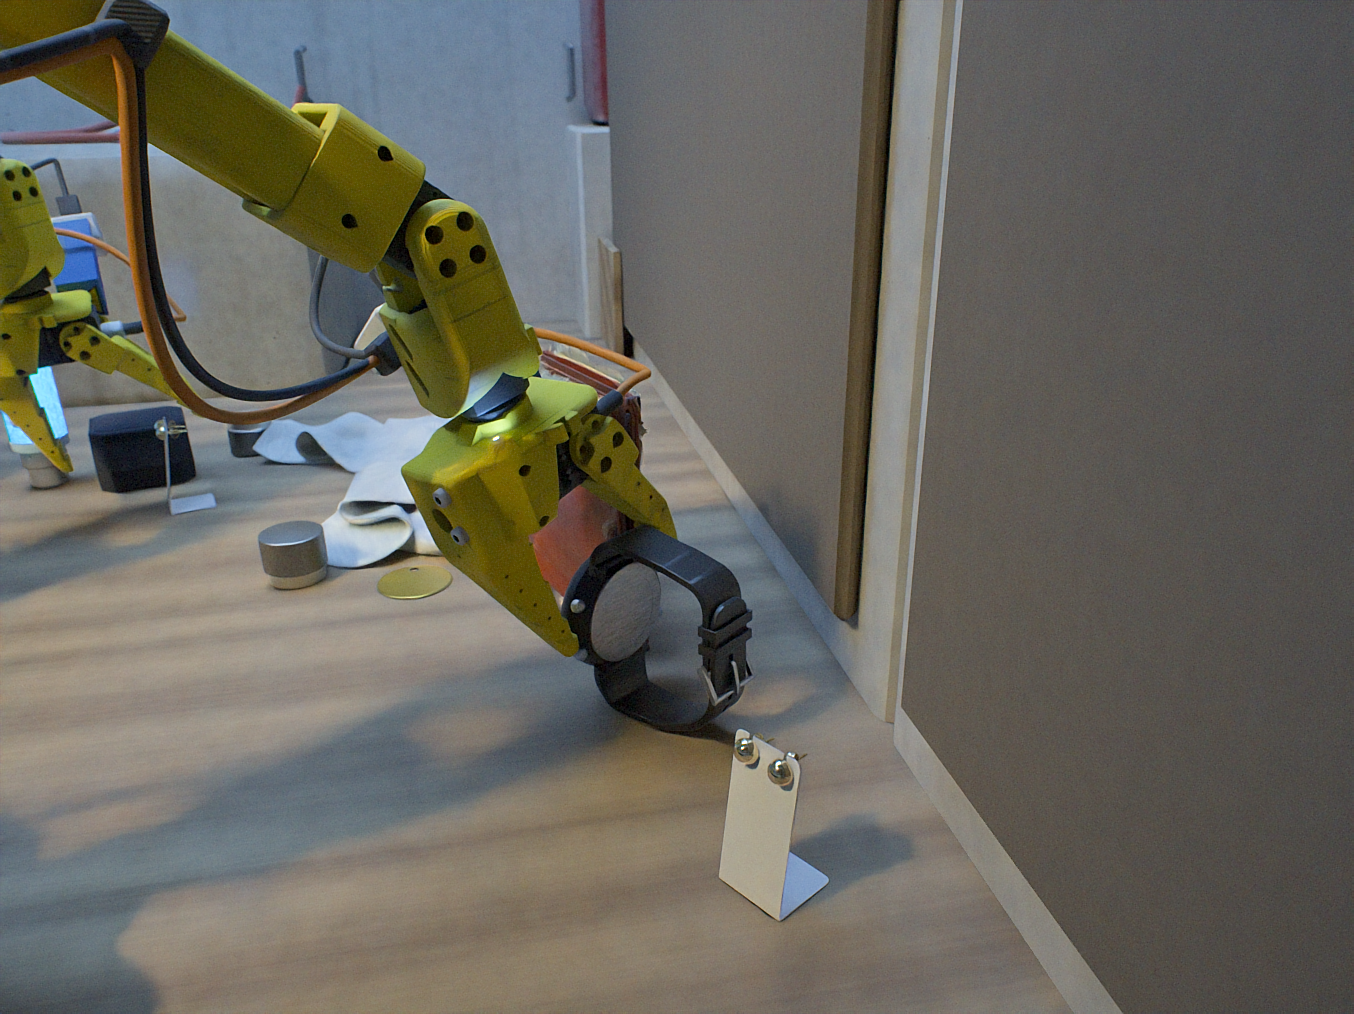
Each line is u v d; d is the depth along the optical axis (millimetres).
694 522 580
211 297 809
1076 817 242
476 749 382
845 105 347
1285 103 162
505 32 1001
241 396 288
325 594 504
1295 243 163
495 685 424
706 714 371
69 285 575
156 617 484
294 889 316
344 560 533
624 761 374
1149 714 211
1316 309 160
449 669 436
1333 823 165
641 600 404
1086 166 216
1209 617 190
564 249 1091
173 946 296
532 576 353
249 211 289
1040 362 240
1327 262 157
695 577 359
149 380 589
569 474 344
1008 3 240
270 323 825
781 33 408
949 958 287
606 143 954
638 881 317
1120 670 219
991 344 262
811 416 413
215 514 603
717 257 548
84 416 795
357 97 998
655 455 688
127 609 492
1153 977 217
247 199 290
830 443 393
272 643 459
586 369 454
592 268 996
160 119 239
